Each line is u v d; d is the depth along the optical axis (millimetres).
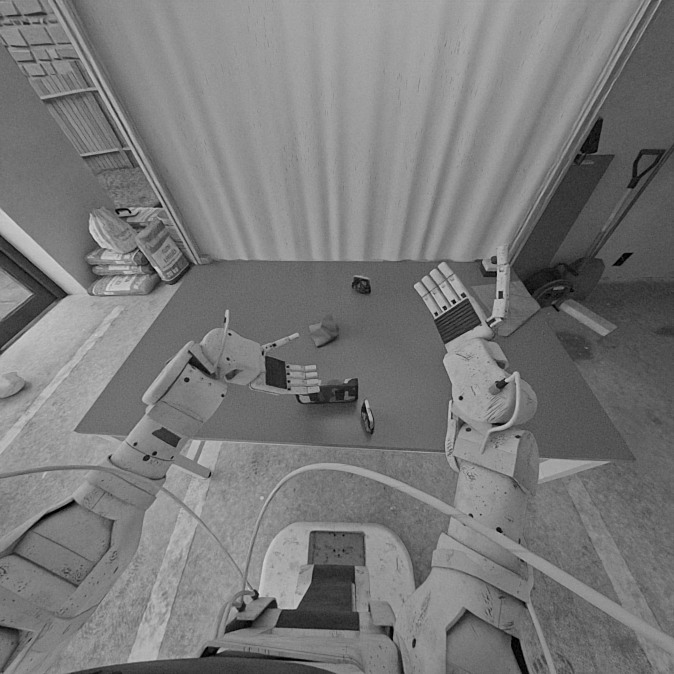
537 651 950
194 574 1120
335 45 720
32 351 1993
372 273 1187
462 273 1164
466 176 957
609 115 1468
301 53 737
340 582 604
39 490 1356
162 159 971
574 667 923
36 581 277
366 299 1071
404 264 1225
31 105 1984
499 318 395
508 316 977
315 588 553
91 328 2136
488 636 245
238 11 686
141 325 2139
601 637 966
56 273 2254
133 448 350
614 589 1047
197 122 874
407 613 284
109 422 755
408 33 700
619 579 1065
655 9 614
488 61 729
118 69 786
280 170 973
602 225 1962
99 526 317
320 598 488
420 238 1154
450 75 757
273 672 91
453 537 303
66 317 2235
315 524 924
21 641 241
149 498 356
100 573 296
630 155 1612
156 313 2230
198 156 957
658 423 1474
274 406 771
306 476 1357
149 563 1149
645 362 1741
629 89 1384
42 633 247
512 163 911
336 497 1290
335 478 1346
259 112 847
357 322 986
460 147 891
